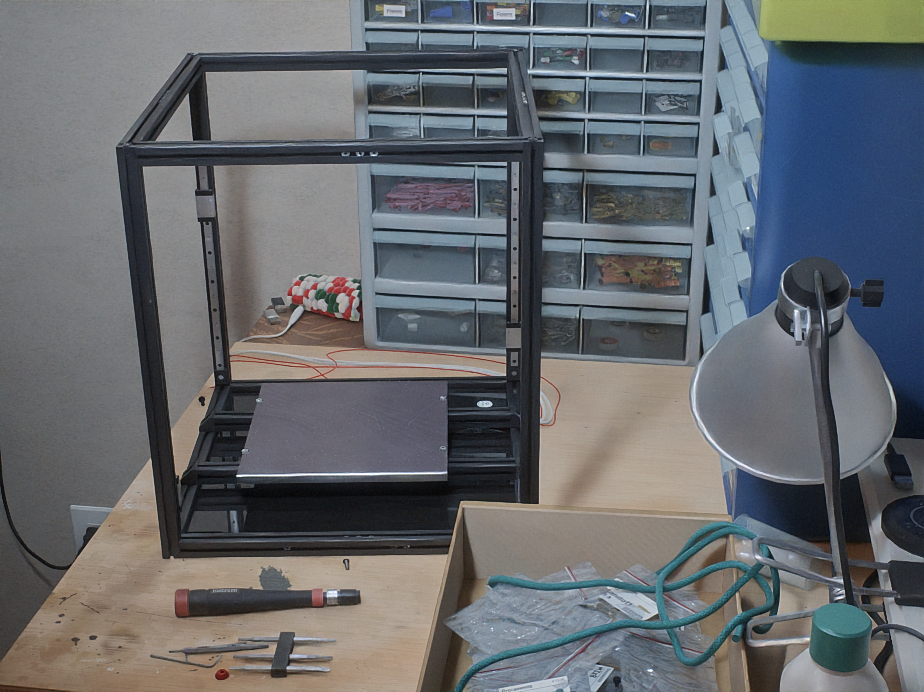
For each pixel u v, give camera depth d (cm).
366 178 147.4
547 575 108.0
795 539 117.1
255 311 174.2
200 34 160.8
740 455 95.9
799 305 89.0
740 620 93.5
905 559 93.8
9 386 184.2
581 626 100.4
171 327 176.9
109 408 183.2
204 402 142.3
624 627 97.0
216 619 108.1
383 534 116.3
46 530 192.8
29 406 185.0
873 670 78.1
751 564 114.3
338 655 103.8
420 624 107.3
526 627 104.6
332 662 103.1
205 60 128.8
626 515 108.3
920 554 93.7
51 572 195.6
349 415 129.9
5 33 164.4
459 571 109.1
